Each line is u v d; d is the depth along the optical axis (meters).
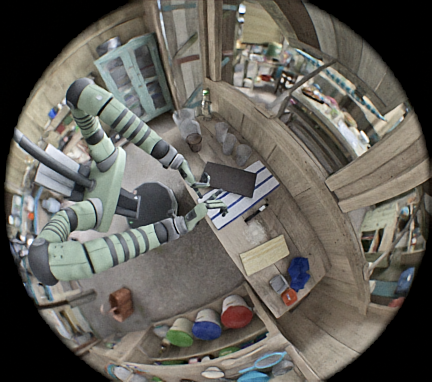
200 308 1.044
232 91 0.520
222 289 1.190
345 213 0.339
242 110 0.549
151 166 1.622
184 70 1.036
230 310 0.829
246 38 1.087
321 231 0.530
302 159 0.418
